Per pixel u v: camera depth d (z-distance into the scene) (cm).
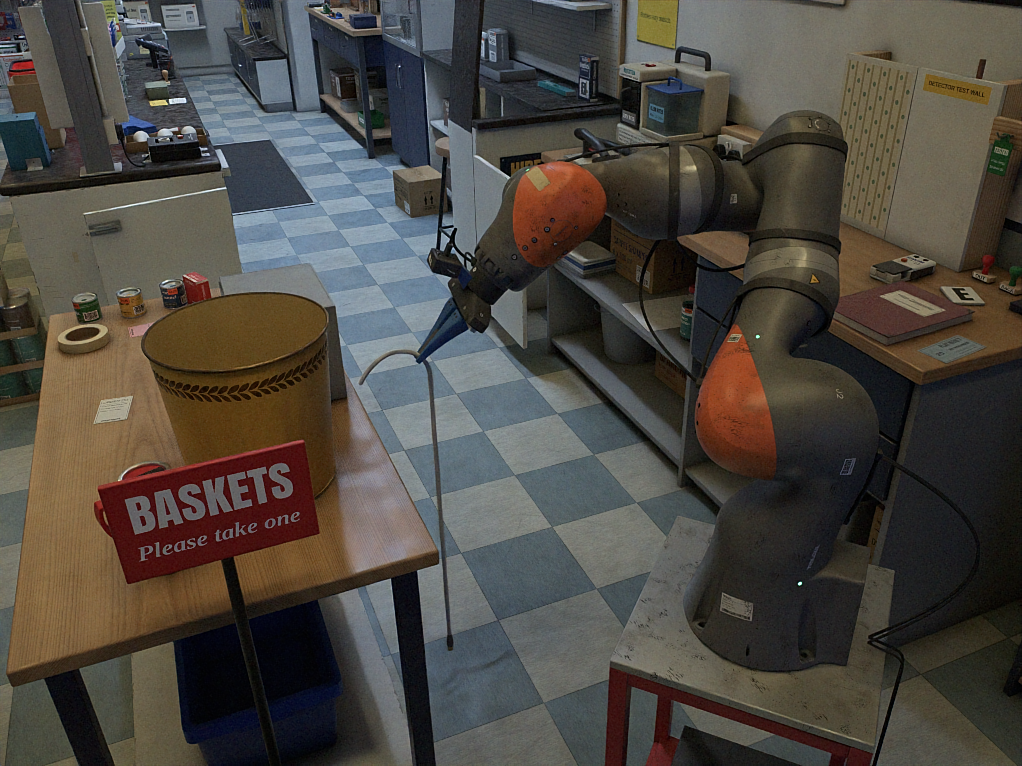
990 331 191.5
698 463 283.7
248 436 141.2
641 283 137.7
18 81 350.2
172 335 152.8
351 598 217.9
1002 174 195.6
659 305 310.6
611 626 232.5
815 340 206.5
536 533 266.7
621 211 131.5
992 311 200.4
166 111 402.4
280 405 141.0
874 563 204.8
